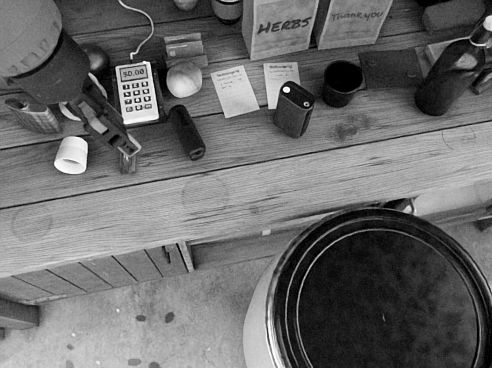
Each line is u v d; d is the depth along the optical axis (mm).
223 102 1137
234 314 1793
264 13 1045
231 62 1182
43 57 456
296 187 1068
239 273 1850
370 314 885
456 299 903
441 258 931
